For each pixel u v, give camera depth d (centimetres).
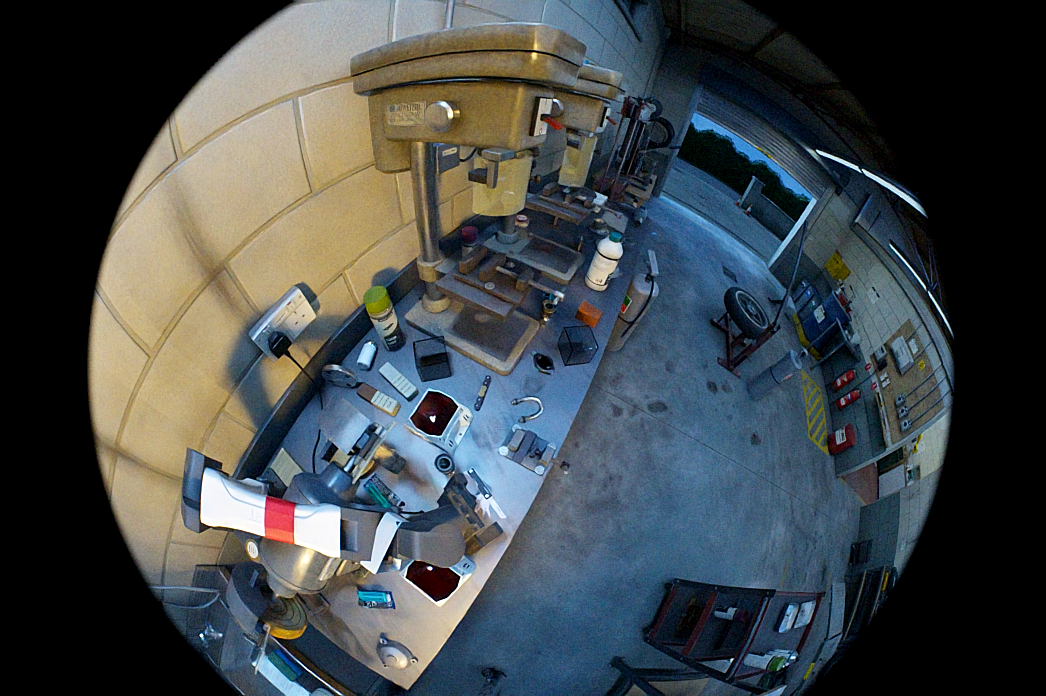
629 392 178.5
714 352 212.3
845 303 179.2
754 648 31.7
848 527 113.4
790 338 261.1
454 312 76.0
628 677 64.6
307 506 21.4
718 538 128.1
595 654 88.0
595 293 91.7
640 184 226.9
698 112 230.9
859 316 168.3
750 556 118.4
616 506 138.7
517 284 53.9
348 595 37.0
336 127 28.3
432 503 52.7
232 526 12.7
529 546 123.4
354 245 53.2
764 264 377.2
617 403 173.1
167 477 15.3
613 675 77.6
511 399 67.9
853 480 150.6
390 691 54.6
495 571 114.1
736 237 407.8
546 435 64.3
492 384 69.3
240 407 37.4
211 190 13.8
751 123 186.4
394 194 54.9
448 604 41.1
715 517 136.3
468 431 62.4
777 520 132.5
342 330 61.5
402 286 77.1
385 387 64.8
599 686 72.9
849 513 124.3
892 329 92.8
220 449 32.3
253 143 15.7
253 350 37.8
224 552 29.6
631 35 76.5
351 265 56.1
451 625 38.3
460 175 72.5
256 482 31.3
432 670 73.9
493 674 74.4
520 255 92.8
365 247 57.0
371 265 62.5
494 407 66.2
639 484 146.6
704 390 188.5
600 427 163.2
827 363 238.0
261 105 11.4
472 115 25.6
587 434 160.0
